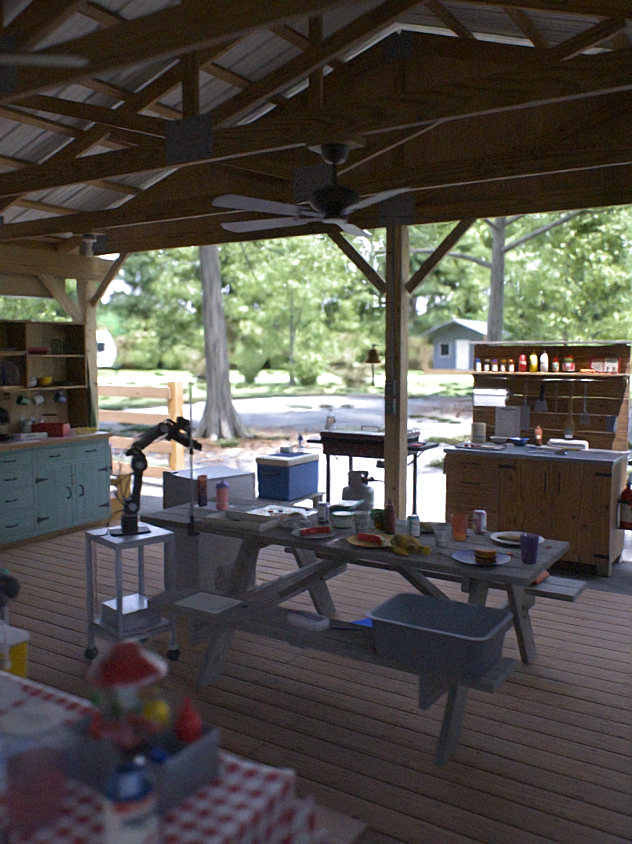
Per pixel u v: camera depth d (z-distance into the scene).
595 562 5.651
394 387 5.945
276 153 6.529
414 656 3.026
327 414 19.941
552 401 6.327
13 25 4.559
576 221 29.918
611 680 3.921
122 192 7.263
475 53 5.491
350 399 25.881
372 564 4.546
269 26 2.254
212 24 2.341
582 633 4.569
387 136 4.604
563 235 30.636
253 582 5.348
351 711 3.588
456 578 4.260
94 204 7.443
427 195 5.771
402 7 3.213
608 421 6.031
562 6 4.005
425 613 3.346
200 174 6.997
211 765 1.683
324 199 3.380
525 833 2.682
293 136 3.552
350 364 33.278
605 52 2.797
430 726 3.444
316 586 4.723
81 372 7.473
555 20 4.732
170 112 6.085
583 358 6.167
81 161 4.330
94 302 7.826
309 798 1.742
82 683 3.891
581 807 2.835
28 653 4.274
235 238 6.784
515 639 4.476
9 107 5.483
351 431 6.833
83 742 1.667
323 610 4.809
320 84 4.833
